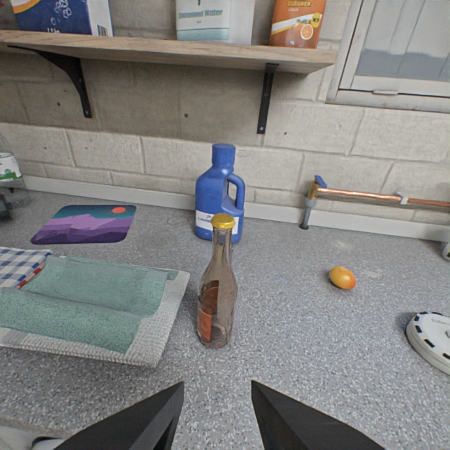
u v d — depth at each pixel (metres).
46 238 0.608
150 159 0.755
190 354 0.373
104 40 0.407
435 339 0.388
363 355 0.392
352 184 0.706
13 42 0.429
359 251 0.660
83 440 0.064
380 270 0.592
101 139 0.744
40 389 0.318
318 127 0.641
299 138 0.662
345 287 0.507
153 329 0.383
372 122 0.617
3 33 0.423
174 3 0.552
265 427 0.098
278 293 0.500
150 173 0.780
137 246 0.610
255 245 0.651
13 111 0.738
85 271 0.459
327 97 0.641
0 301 0.389
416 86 0.606
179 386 0.112
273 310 0.460
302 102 0.617
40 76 0.675
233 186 0.762
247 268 0.564
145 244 0.620
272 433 0.096
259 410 0.106
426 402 0.336
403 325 0.450
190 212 0.795
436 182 0.670
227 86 0.622
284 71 0.564
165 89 0.647
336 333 0.425
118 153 0.760
